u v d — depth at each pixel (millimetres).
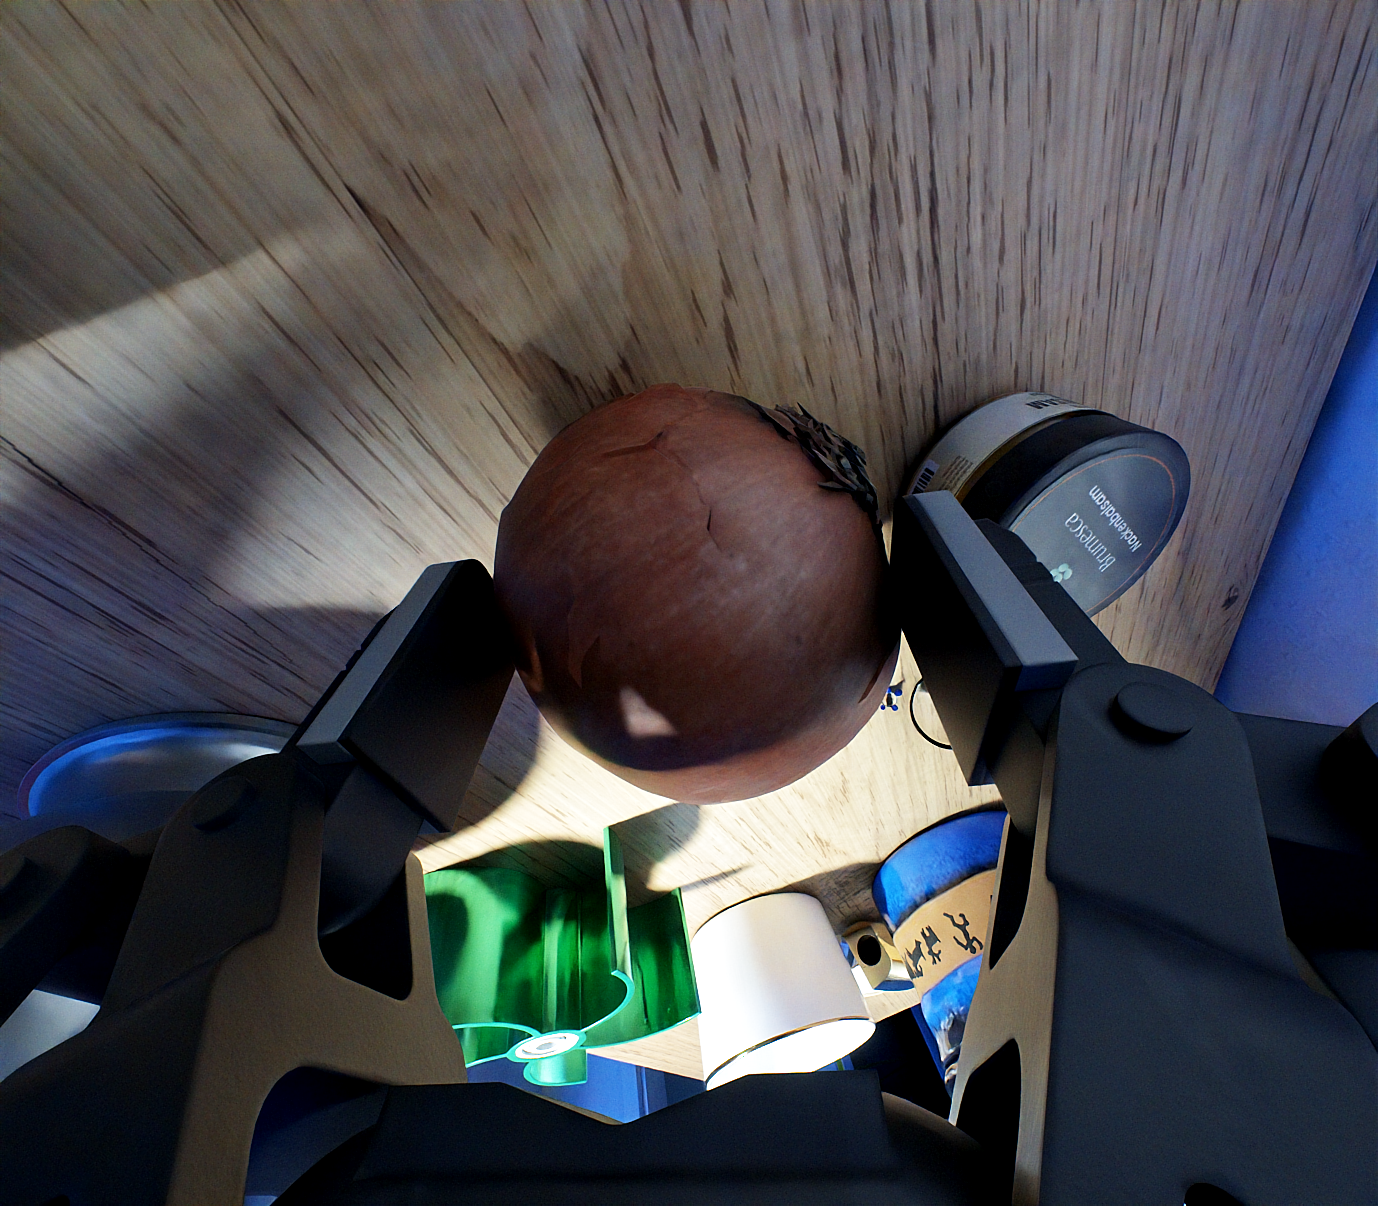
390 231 85
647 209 91
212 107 73
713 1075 226
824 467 72
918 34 86
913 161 96
